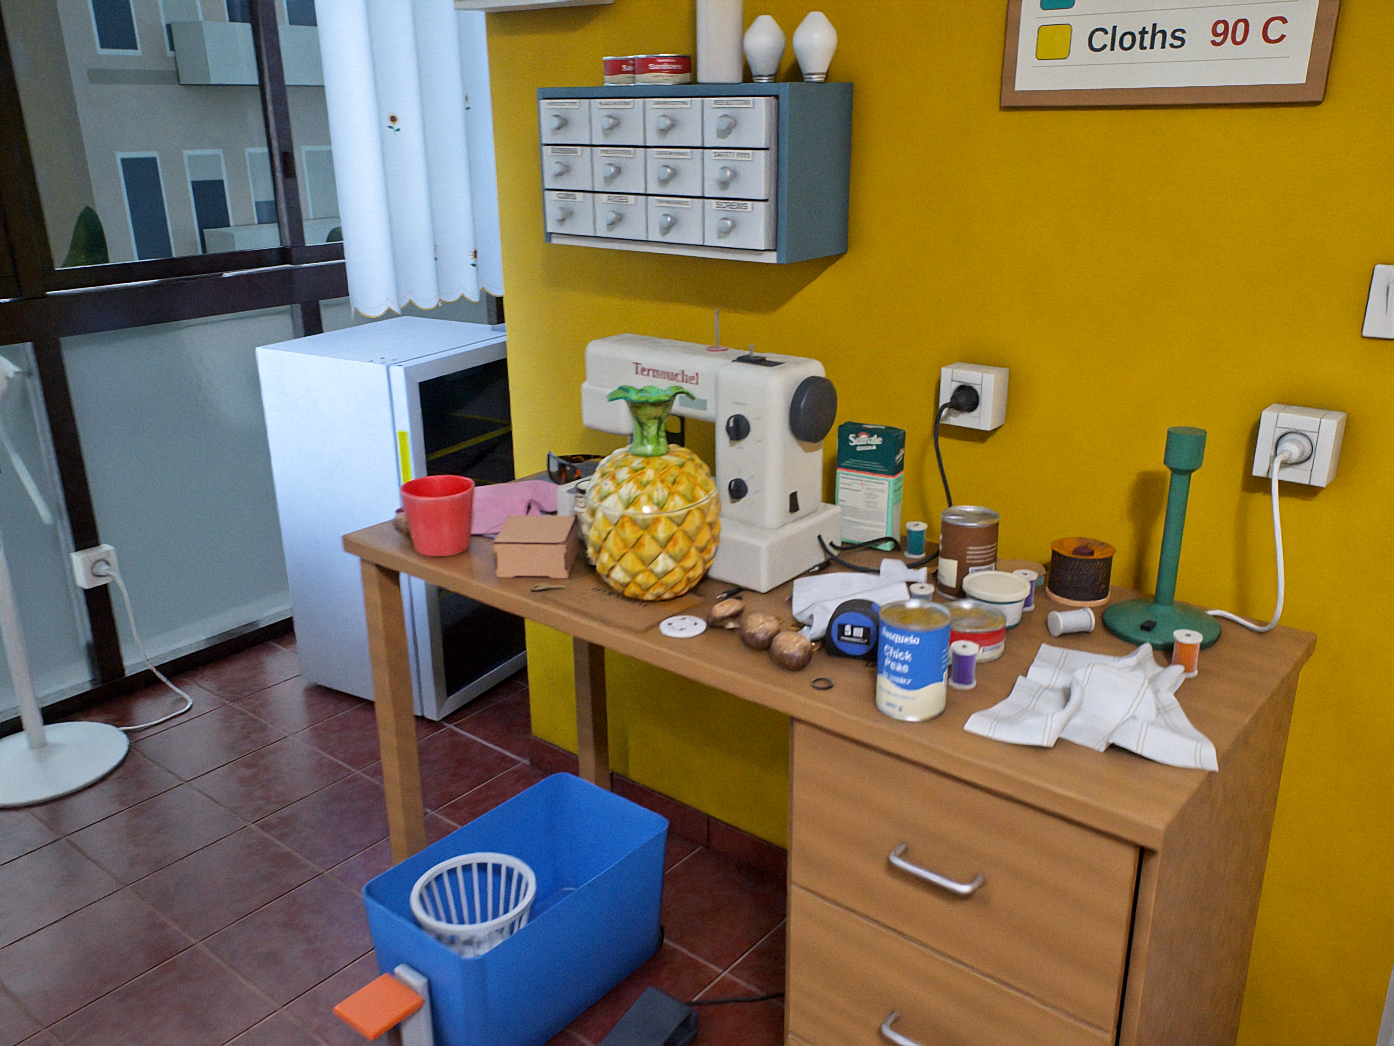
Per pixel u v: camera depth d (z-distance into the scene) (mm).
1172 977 1261
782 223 1637
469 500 1707
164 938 2102
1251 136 1389
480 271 3474
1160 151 1455
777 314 1881
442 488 1769
